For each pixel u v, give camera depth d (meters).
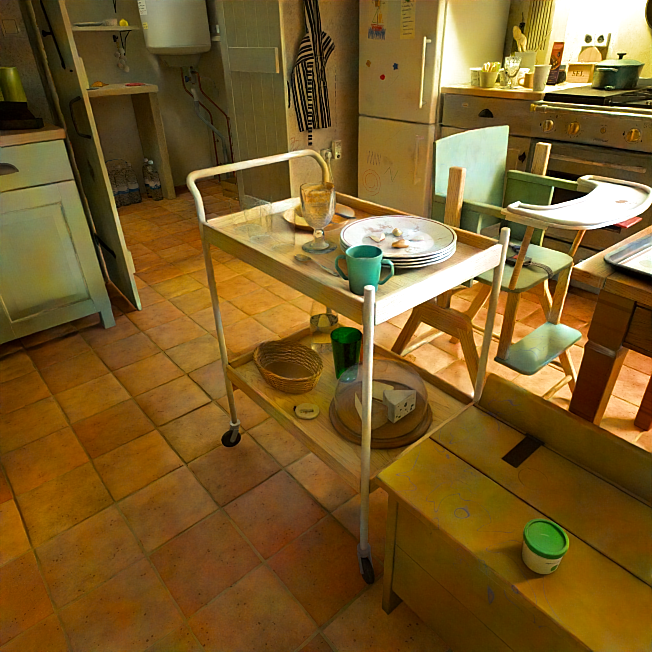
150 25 3.533
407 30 2.690
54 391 1.902
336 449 1.189
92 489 1.483
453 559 0.867
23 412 1.799
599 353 1.053
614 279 0.938
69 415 1.778
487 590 0.823
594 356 1.066
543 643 0.762
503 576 0.738
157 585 1.219
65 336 2.252
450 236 1.064
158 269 2.873
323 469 1.529
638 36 2.469
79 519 1.391
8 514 1.412
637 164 2.039
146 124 3.898
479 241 1.103
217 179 4.631
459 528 0.810
